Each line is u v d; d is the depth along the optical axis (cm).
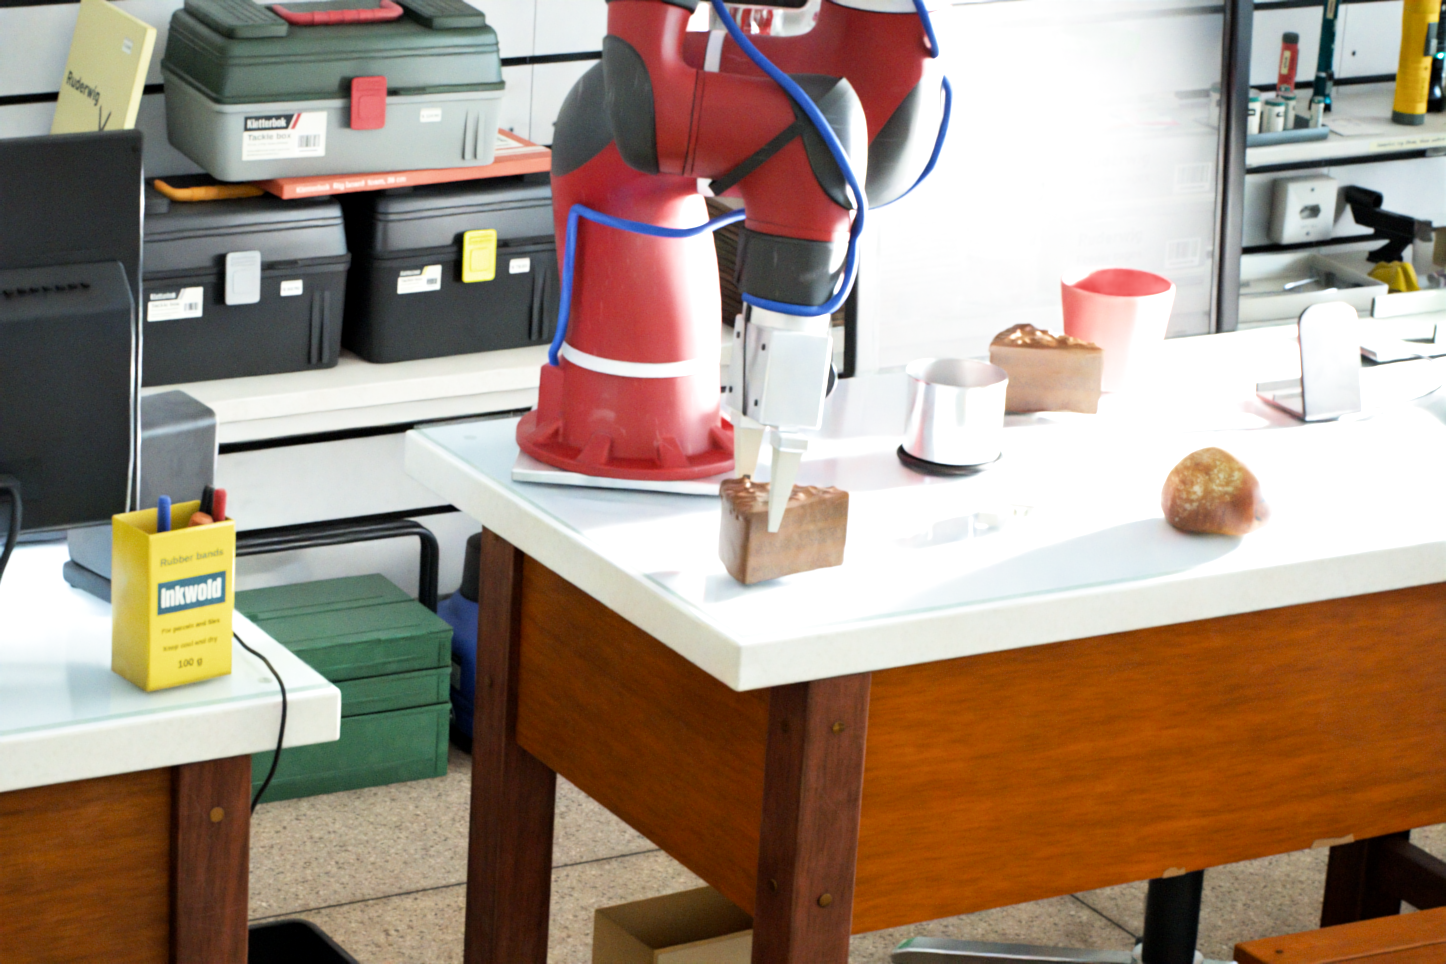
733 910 417.9
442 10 475.5
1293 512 372.4
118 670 321.3
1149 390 404.5
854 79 348.5
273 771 322.1
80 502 321.1
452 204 481.8
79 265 316.7
